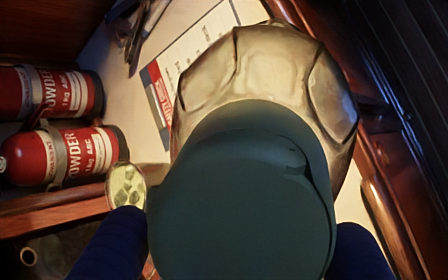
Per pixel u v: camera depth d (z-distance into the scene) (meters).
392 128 0.761
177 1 0.663
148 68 0.729
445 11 1.021
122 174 0.669
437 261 0.634
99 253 0.097
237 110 0.104
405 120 0.986
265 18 0.564
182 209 0.090
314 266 0.090
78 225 0.857
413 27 1.095
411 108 1.148
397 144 0.769
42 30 0.741
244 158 0.083
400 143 0.806
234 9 0.591
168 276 0.100
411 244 0.499
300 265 0.090
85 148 0.703
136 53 0.748
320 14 0.733
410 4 1.085
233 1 0.593
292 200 0.083
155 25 0.705
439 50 1.057
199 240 0.092
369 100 0.685
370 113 0.749
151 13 0.706
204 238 0.091
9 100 0.649
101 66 0.820
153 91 0.725
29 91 0.672
